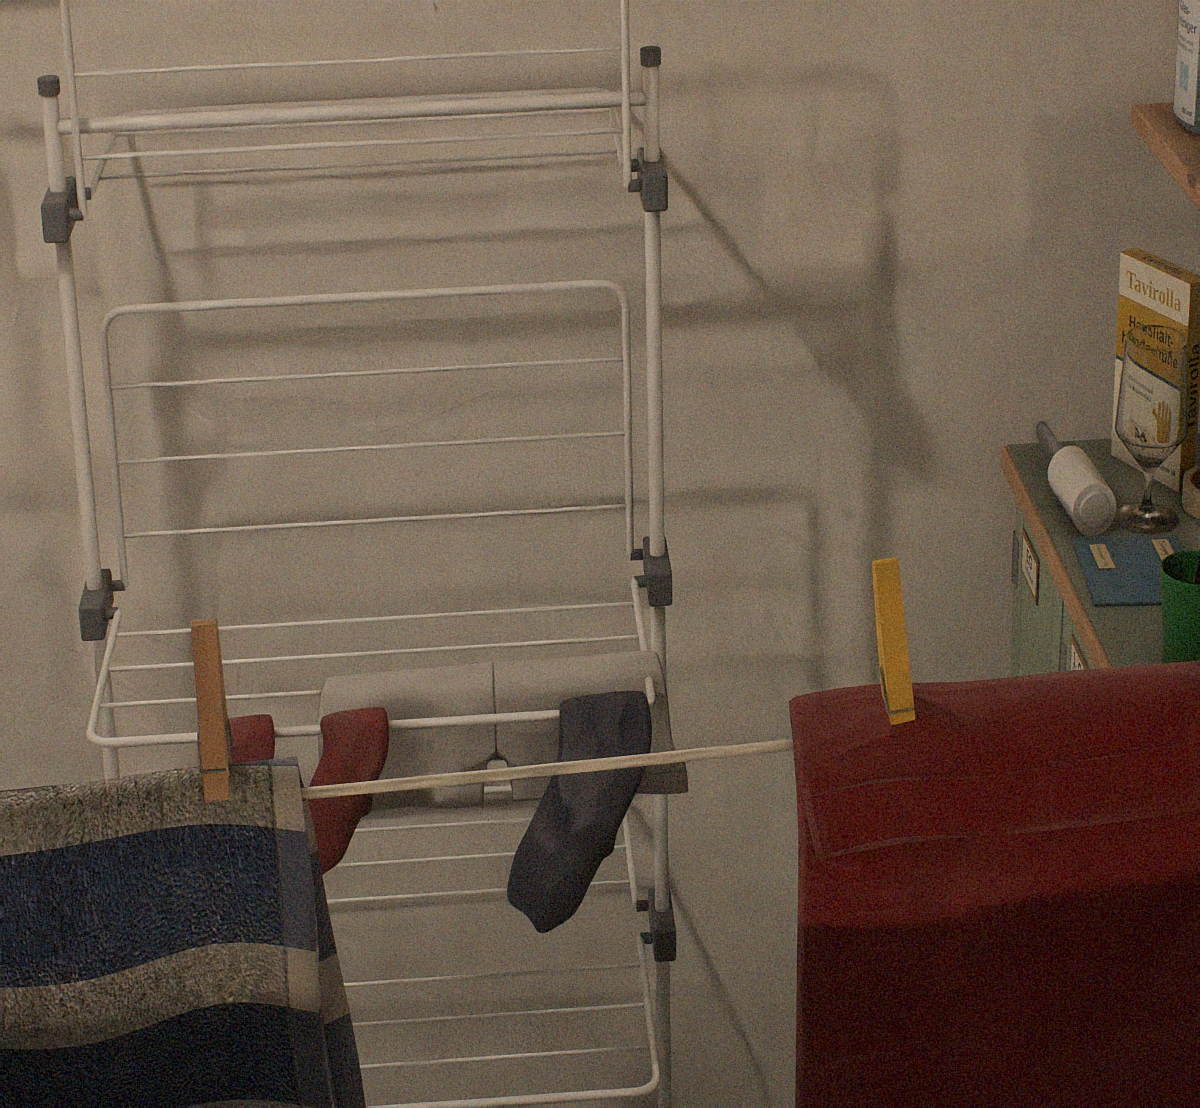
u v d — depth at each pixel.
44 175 3.006
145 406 3.106
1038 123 3.068
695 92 3.027
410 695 2.629
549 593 3.227
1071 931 1.013
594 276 3.093
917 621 3.273
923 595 3.261
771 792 3.340
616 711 2.572
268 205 3.039
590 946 3.397
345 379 3.116
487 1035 3.426
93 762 3.256
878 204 3.086
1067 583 2.817
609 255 3.086
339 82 2.997
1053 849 1.001
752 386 3.154
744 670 3.281
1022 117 3.065
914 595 3.260
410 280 3.081
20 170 3.002
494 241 3.071
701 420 3.164
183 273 3.057
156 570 3.176
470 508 3.181
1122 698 0.952
